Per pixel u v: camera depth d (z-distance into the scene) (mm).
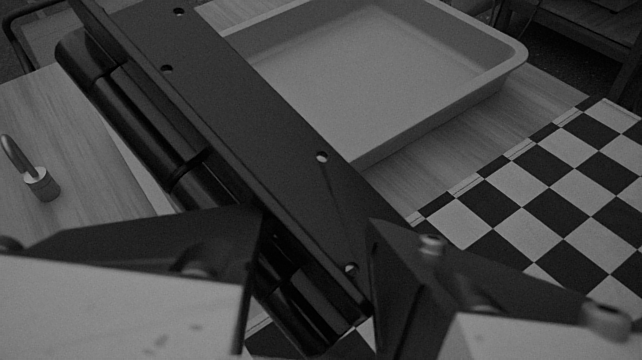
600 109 401
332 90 442
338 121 413
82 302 52
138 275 57
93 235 75
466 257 97
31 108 468
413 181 366
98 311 51
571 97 416
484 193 351
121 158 409
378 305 104
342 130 405
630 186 345
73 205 378
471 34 438
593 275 301
